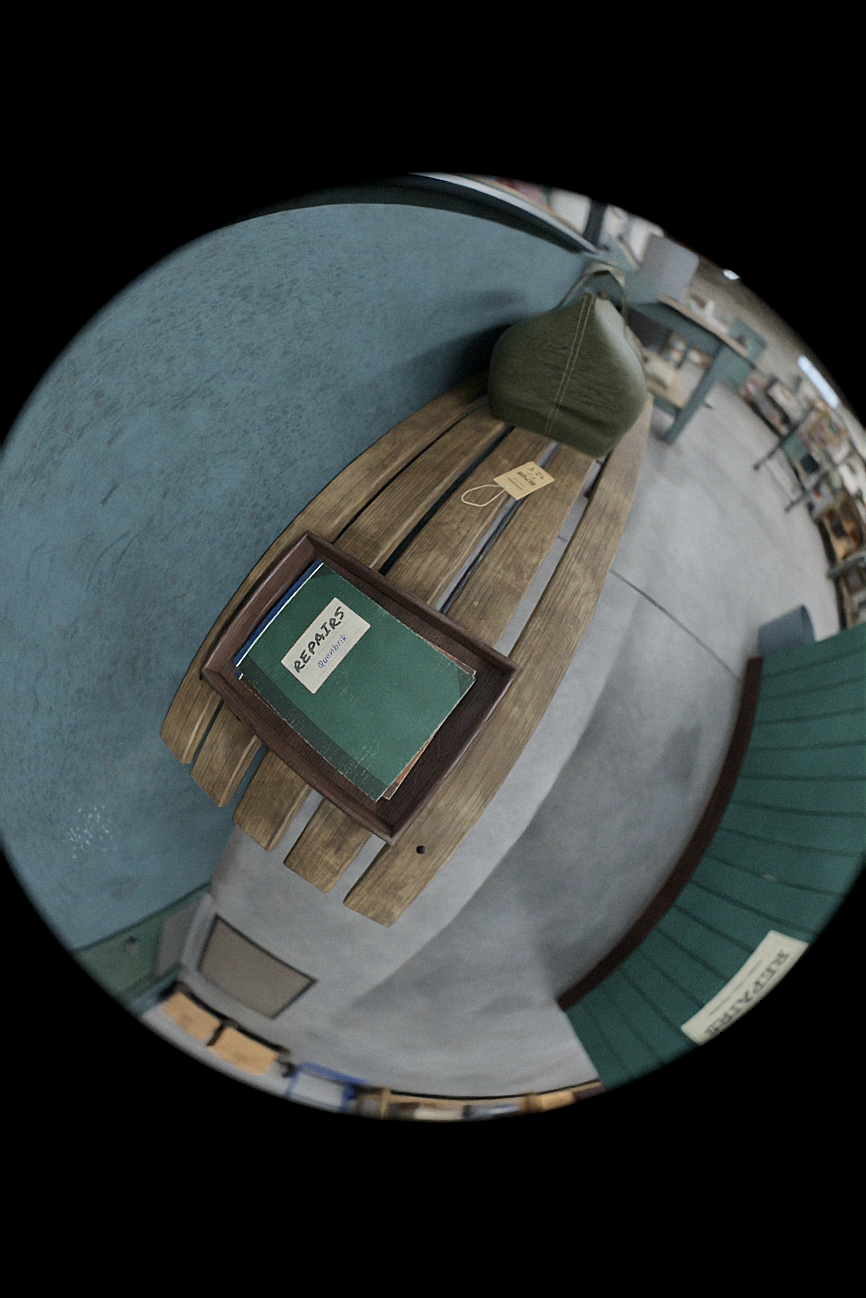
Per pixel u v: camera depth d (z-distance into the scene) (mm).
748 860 326
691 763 670
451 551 319
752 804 440
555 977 488
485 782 263
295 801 255
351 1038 355
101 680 167
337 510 334
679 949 295
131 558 161
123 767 217
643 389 222
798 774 312
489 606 304
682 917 391
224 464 203
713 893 360
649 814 639
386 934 559
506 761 267
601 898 576
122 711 206
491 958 532
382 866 240
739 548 882
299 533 326
